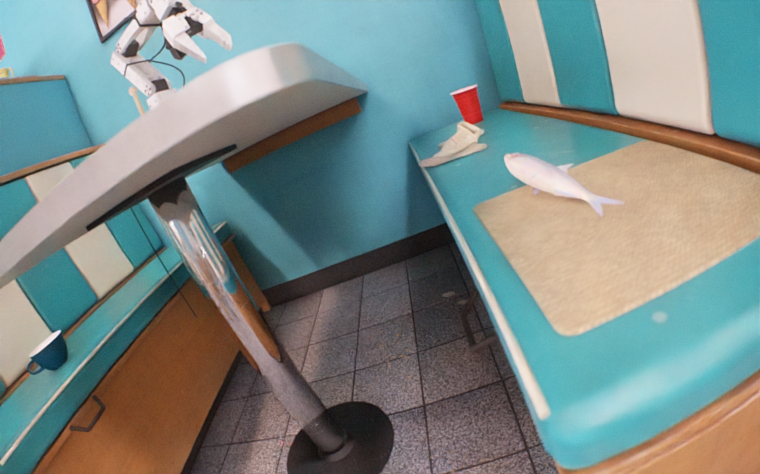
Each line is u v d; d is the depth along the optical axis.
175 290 1.014
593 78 0.617
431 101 1.321
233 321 0.596
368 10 1.191
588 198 0.372
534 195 0.453
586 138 0.585
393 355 1.034
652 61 0.424
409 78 1.289
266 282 1.628
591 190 0.400
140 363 0.812
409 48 1.246
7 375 0.615
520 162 0.490
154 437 0.744
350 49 1.249
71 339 0.799
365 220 1.508
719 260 0.208
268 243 1.552
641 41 0.431
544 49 0.782
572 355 0.215
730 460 0.208
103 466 0.560
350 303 1.419
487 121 1.081
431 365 0.933
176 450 0.792
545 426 0.196
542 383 0.213
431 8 1.184
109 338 0.704
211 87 0.206
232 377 1.237
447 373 0.882
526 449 0.598
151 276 1.065
